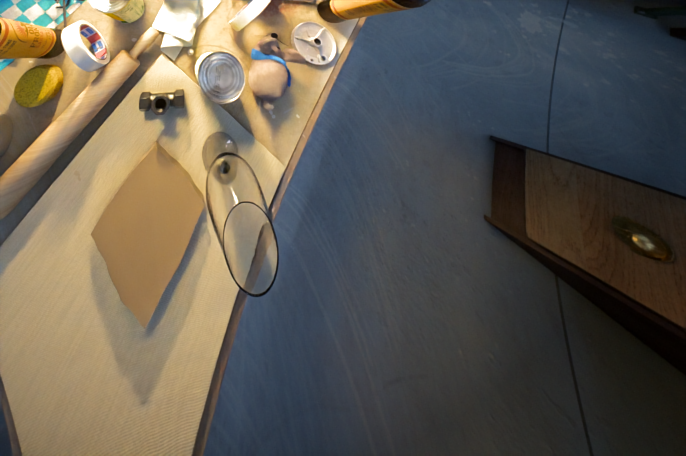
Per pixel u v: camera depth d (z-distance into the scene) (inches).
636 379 32.71
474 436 29.74
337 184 36.01
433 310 32.25
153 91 12.69
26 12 14.76
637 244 29.34
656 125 43.33
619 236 29.89
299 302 31.19
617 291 29.87
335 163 37.09
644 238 29.34
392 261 33.37
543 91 44.25
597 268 30.01
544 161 35.49
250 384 28.97
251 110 12.97
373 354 30.49
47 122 12.28
